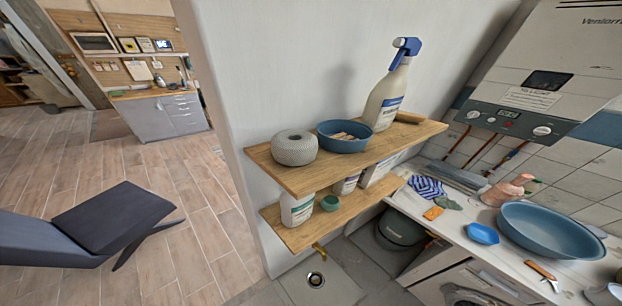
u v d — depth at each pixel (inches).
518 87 29.14
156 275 52.52
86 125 128.40
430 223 34.79
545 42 25.54
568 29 23.85
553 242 32.26
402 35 19.44
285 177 13.55
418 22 19.57
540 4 24.56
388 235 54.74
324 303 48.37
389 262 56.80
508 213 36.29
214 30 10.49
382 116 18.42
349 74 18.64
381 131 20.76
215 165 96.04
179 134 117.40
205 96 15.69
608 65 22.91
